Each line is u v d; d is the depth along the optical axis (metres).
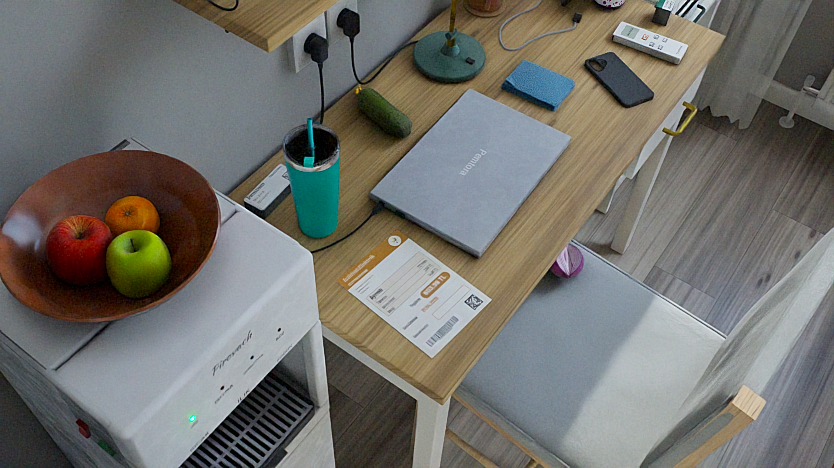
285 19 1.015
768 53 2.651
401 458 1.929
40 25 0.963
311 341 1.147
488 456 1.939
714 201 2.461
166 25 1.134
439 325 1.284
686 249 2.344
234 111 1.363
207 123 1.318
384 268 1.348
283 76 1.431
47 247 0.915
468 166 1.469
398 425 1.980
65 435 1.159
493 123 1.539
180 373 0.898
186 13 1.155
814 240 2.381
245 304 0.956
